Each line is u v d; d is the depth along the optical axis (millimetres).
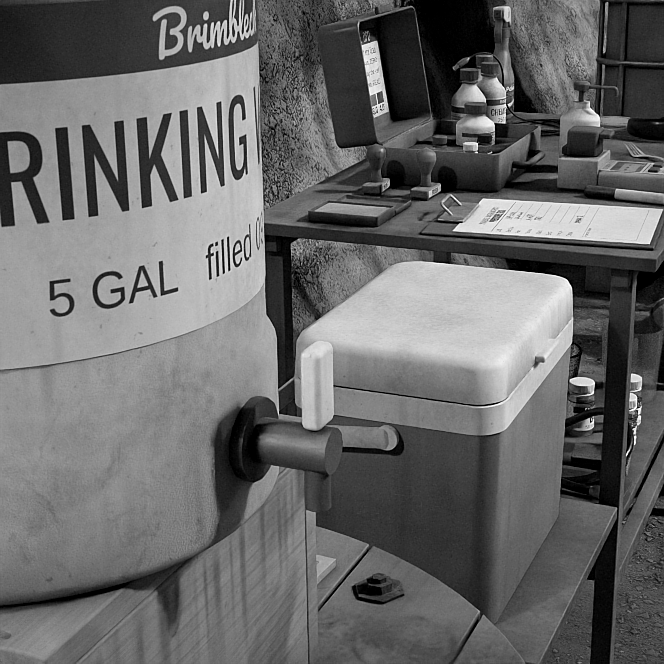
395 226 1935
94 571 690
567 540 1786
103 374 668
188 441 705
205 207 689
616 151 2421
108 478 679
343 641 1007
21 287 638
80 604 692
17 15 600
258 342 770
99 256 650
